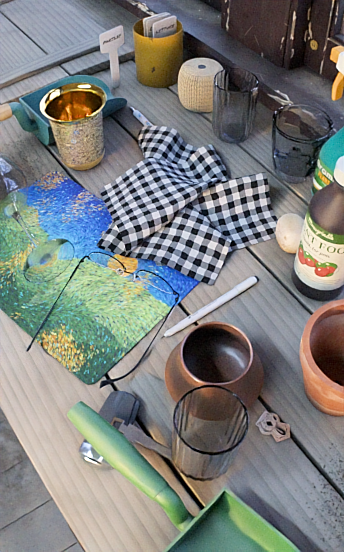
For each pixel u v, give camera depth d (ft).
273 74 2.707
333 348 1.905
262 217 2.374
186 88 2.694
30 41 3.207
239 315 2.096
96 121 2.335
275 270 2.220
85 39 3.189
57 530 4.229
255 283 2.167
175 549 1.583
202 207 2.346
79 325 2.066
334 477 1.727
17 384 1.931
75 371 1.955
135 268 2.219
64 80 2.737
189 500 1.694
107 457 1.531
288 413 1.864
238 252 2.273
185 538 1.605
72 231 2.337
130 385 1.932
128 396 1.856
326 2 2.384
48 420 1.853
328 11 2.407
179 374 1.760
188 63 2.700
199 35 2.946
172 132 2.589
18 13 3.457
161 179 2.372
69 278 2.193
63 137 2.348
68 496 1.699
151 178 2.387
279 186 2.499
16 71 2.931
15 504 4.346
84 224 2.359
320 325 1.783
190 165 2.545
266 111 2.831
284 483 1.722
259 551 1.568
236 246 2.284
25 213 2.404
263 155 2.622
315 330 1.772
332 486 1.748
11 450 4.626
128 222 2.231
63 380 1.942
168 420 1.856
